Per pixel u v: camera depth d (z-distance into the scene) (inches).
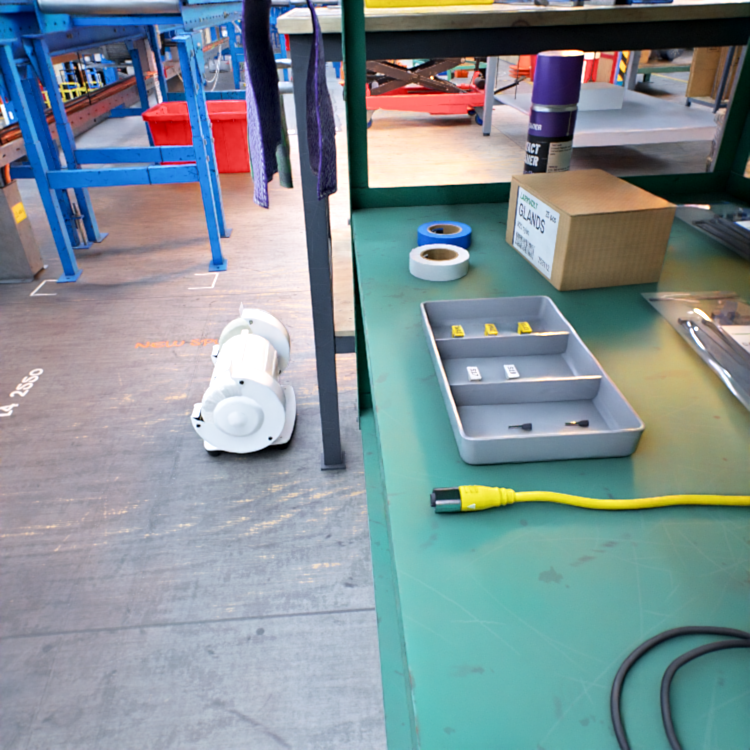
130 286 78.70
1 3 74.48
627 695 10.70
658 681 10.91
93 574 39.23
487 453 15.58
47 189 75.91
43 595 37.96
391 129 167.02
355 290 38.27
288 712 31.40
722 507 14.49
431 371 19.96
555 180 27.68
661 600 12.33
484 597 12.45
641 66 197.25
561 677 10.99
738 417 17.48
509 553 13.41
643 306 23.70
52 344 65.73
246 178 124.90
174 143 124.67
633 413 16.10
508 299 22.36
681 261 27.49
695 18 32.62
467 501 14.16
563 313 23.35
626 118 120.16
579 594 12.48
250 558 39.99
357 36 31.08
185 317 70.69
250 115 16.81
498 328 22.22
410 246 29.98
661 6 32.21
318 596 37.34
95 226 92.86
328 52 32.75
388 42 32.70
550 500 14.48
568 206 24.31
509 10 32.72
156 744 30.26
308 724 30.86
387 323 22.97
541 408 17.88
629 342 21.32
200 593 37.75
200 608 36.83
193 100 73.37
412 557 13.37
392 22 31.72
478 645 11.55
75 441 51.12
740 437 16.71
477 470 15.76
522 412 17.73
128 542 41.45
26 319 71.05
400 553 13.47
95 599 37.59
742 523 14.05
